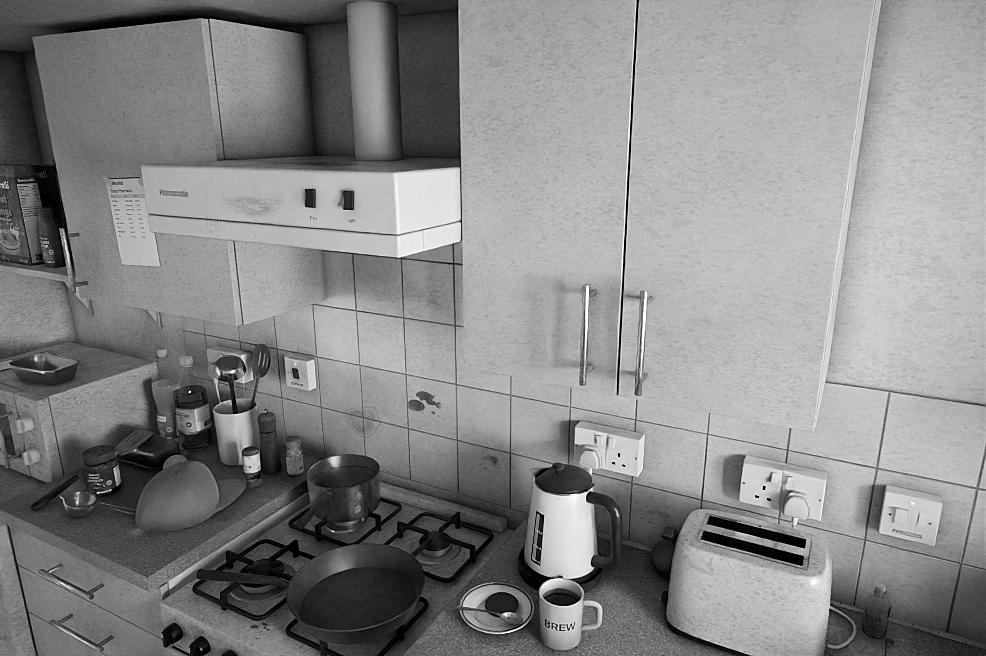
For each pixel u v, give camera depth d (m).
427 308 1.649
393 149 1.412
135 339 2.272
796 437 1.301
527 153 1.105
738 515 1.301
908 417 1.200
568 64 1.037
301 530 1.665
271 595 1.449
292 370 1.878
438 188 1.124
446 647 1.234
